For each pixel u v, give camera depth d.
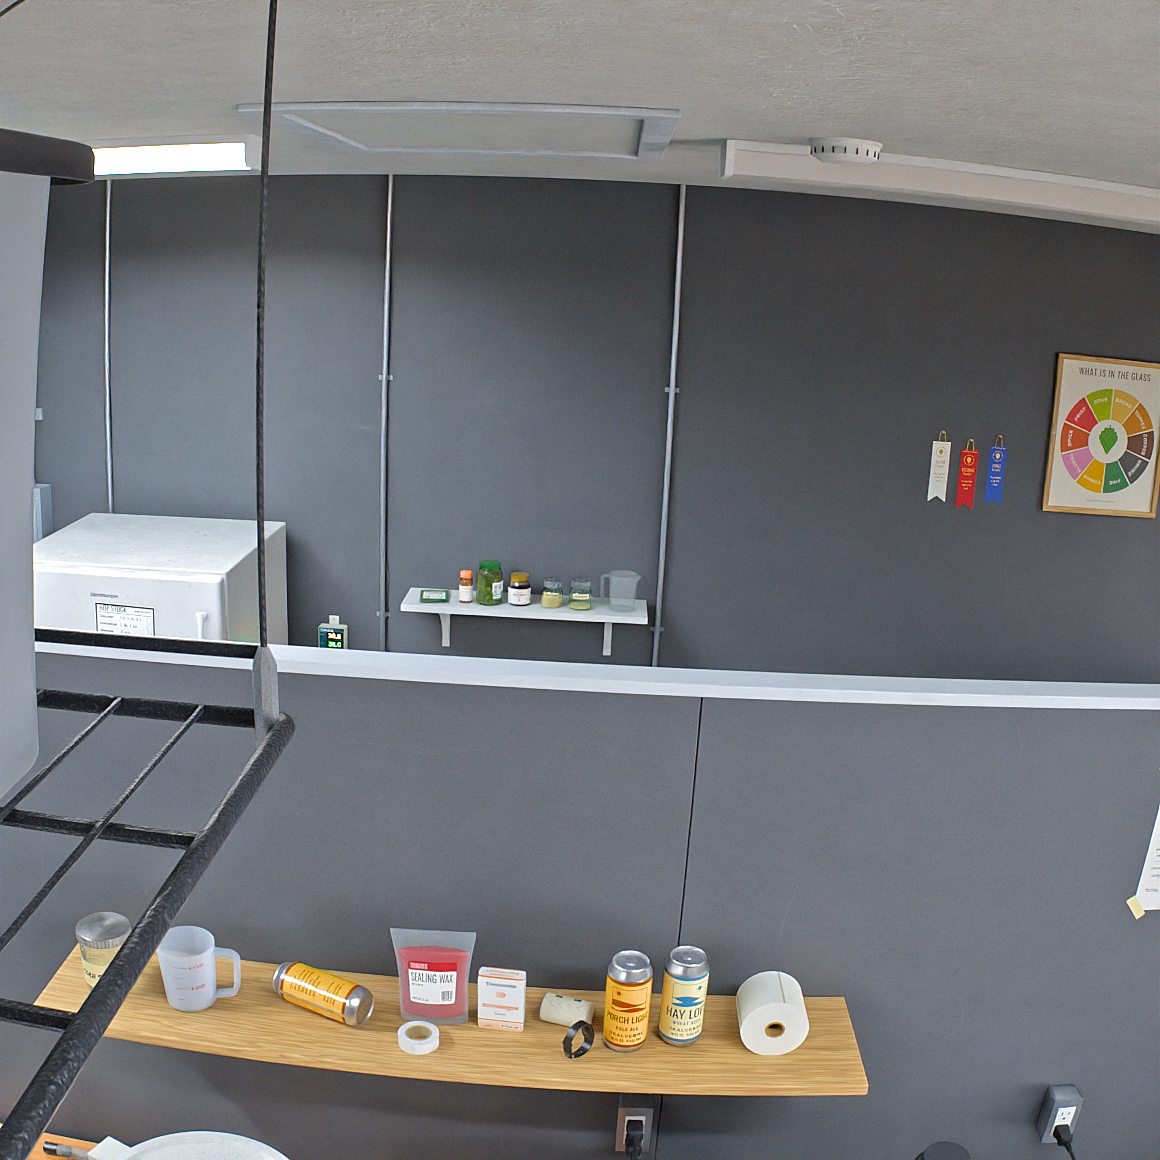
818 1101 1.891
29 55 1.262
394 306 3.715
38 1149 1.923
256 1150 1.471
